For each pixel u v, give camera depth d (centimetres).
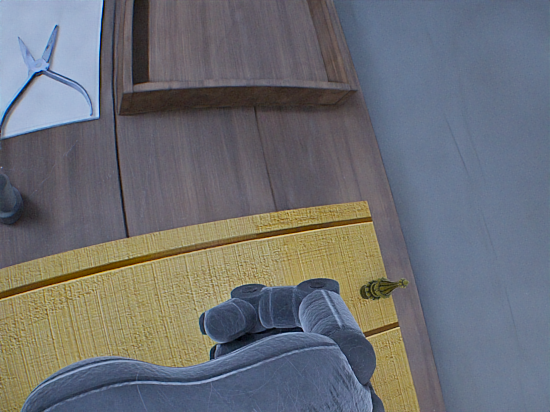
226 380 10.7
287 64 48.1
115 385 8.9
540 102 35.7
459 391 53.5
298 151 48.4
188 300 39.7
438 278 52.4
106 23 35.9
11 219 29.6
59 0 31.6
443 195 48.7
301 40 49.6
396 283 45.7
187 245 40.2
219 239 42.0
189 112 41.5
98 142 35.8
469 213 46.3
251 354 11.5
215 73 42.8
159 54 39.1
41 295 31.6
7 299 29.6
